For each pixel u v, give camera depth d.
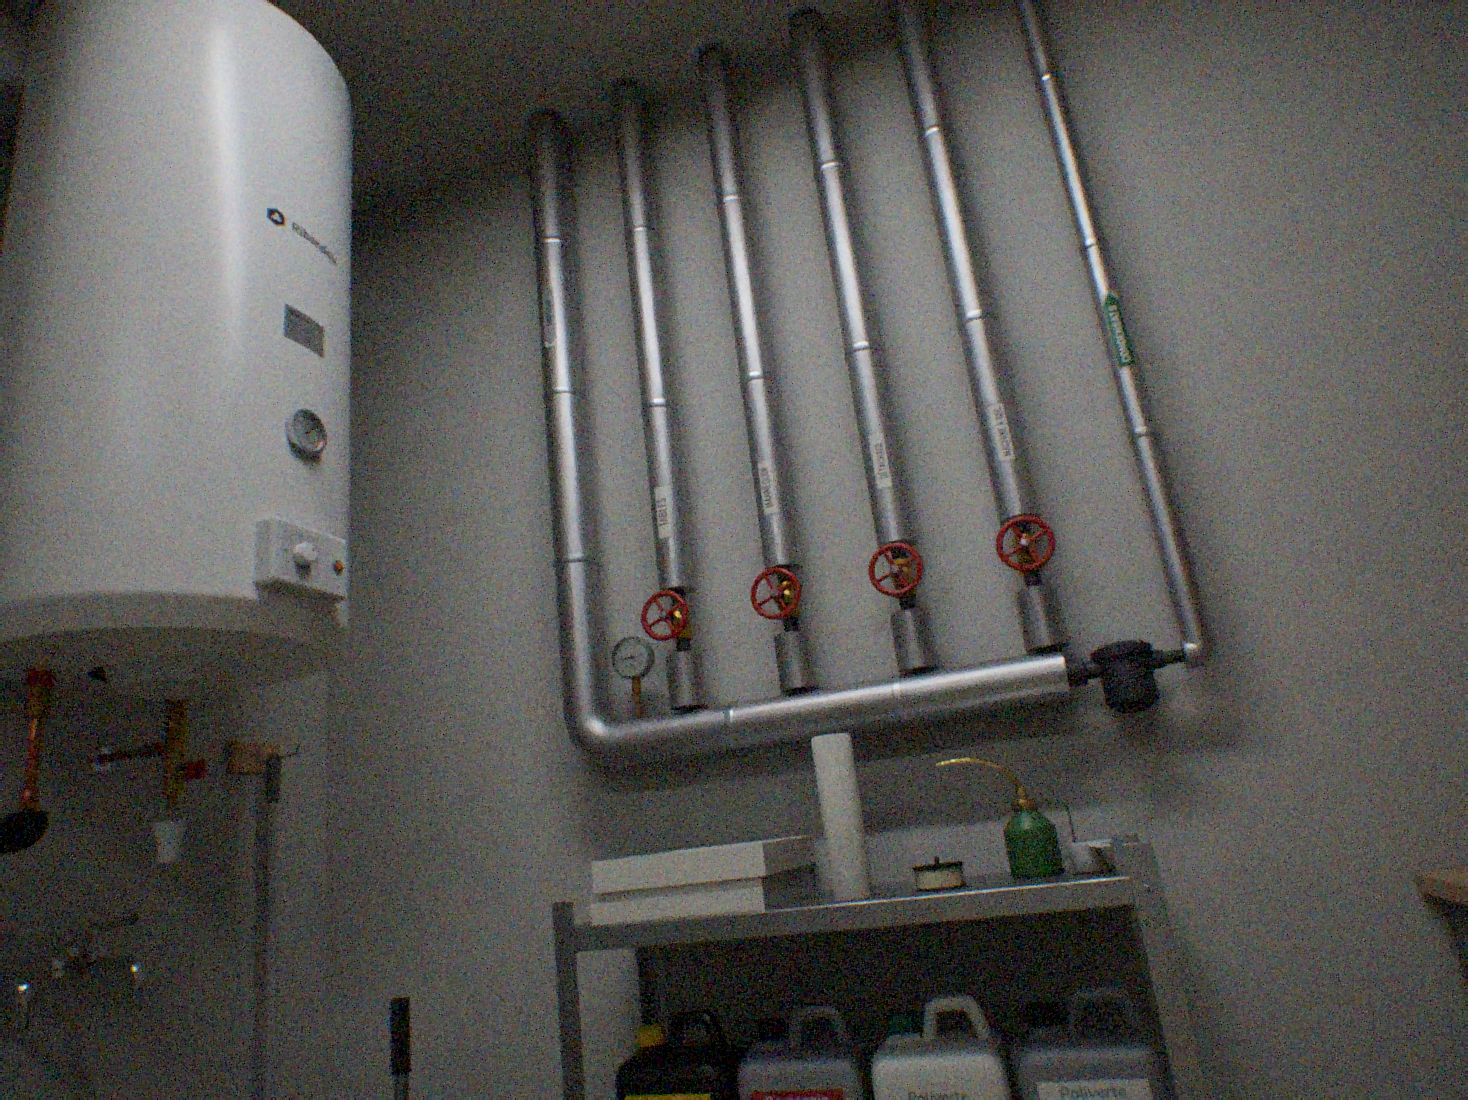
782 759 1.714
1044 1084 1.229
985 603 1.654
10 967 1.378
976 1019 1.321
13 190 1.425
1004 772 1.435
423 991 1.855
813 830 1.665
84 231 1.332
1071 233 1.759
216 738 1.808
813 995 1.599
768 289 1.960
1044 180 1.803
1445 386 1.482
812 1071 1.334
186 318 1.332
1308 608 1.477
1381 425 1.501
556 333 1.979
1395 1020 1.316
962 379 1.766
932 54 1.845
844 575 1.756
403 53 1.972
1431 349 1.501
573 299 2.031
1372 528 1.472
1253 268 1.629
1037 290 1.756
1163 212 1.707
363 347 2.326
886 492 1.650
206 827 1.746
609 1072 1.689
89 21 1.446
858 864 1.380
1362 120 1.623
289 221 1.498
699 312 2.006
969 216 1.735
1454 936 1.300
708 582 1.849
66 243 1.328
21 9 1.713
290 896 1.898
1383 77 1.627
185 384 1.304
